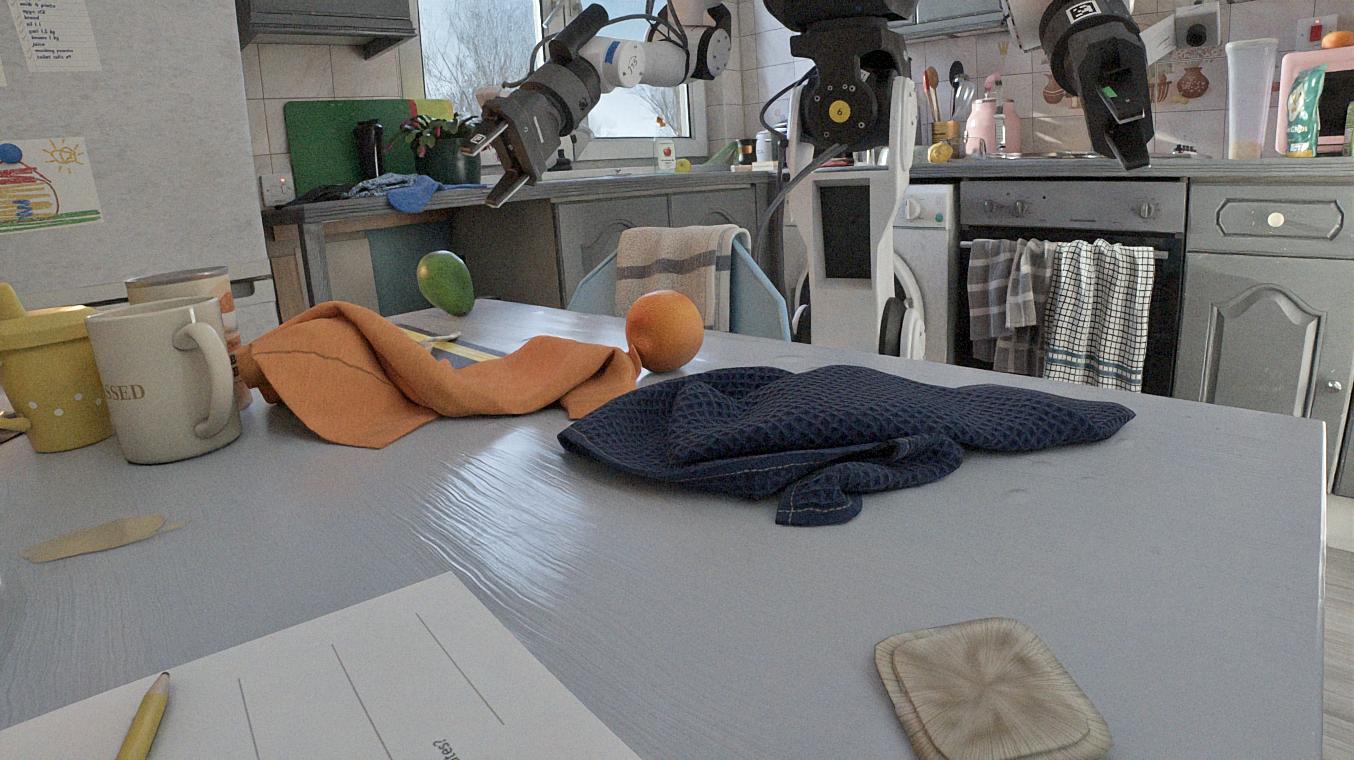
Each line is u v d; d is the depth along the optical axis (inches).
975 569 9.85
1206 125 74.95
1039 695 6.88
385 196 58.05
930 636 8.17
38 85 38.98
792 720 7.25
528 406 18.01
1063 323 67.01
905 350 39.44
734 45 120.14
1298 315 55.26
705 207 86.57
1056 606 8.74
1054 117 87.60
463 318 33.26
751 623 9.07
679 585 10.08
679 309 20.62
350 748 6.93
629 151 110.79
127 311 16.66
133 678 7.99
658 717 7.42
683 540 11.40
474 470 14.74
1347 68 55.19
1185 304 61.76
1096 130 22.81
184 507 13.20
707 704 7.59
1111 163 63.39
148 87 43.29
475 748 6.98
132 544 11.62
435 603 9.78
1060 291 66.92
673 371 21.66
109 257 43.09
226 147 47.63
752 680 7.95
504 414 18.42
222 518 12.68
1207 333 60.86
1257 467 12.00
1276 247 55.24
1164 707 6.71
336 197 60.92
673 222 83.11
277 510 13.01
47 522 12.58
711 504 12.63
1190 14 21.45
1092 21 22.69
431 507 13.02
